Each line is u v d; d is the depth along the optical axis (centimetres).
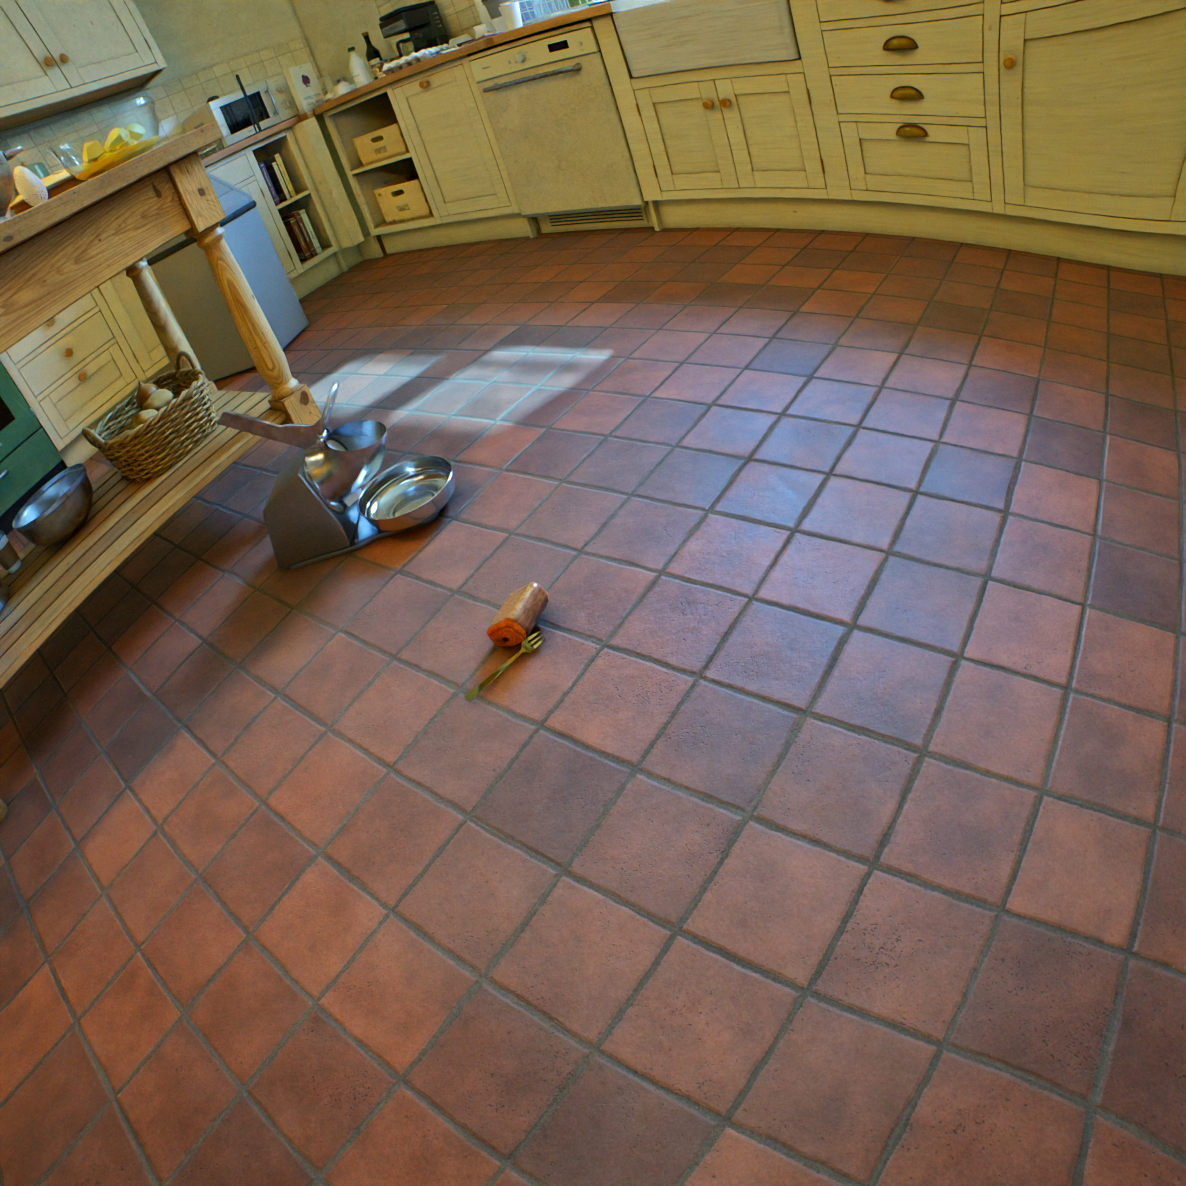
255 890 91.2
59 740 128.3
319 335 267.5
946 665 89.1
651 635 107.2
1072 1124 47.3
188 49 272.8
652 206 242.5
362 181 315.7
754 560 112.7
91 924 91.7
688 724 94.3
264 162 293.8
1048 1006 55.2
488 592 123.9
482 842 89.2
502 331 210.0
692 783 87.8
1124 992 53.1
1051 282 158.8
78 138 249.7
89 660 146.8
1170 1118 45.4
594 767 93.3
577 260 244.4
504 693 106.6
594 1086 63.7
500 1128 61.9
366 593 133.2
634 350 176.8
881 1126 52.8
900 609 97.9
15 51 205.5
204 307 243.5
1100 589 89.0
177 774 111.8
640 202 240.6
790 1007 64.9
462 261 286.1
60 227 99.7
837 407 137.1
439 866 88.0
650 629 108.1
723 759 89.0
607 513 131.0
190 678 130.0
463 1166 59.2
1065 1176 45.0
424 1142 61.9
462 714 105.7
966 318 152.4
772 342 162.9
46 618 120.9
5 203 95.3
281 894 89.8
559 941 77.1
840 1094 56.5
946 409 128.2
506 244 287.9
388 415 188.2
